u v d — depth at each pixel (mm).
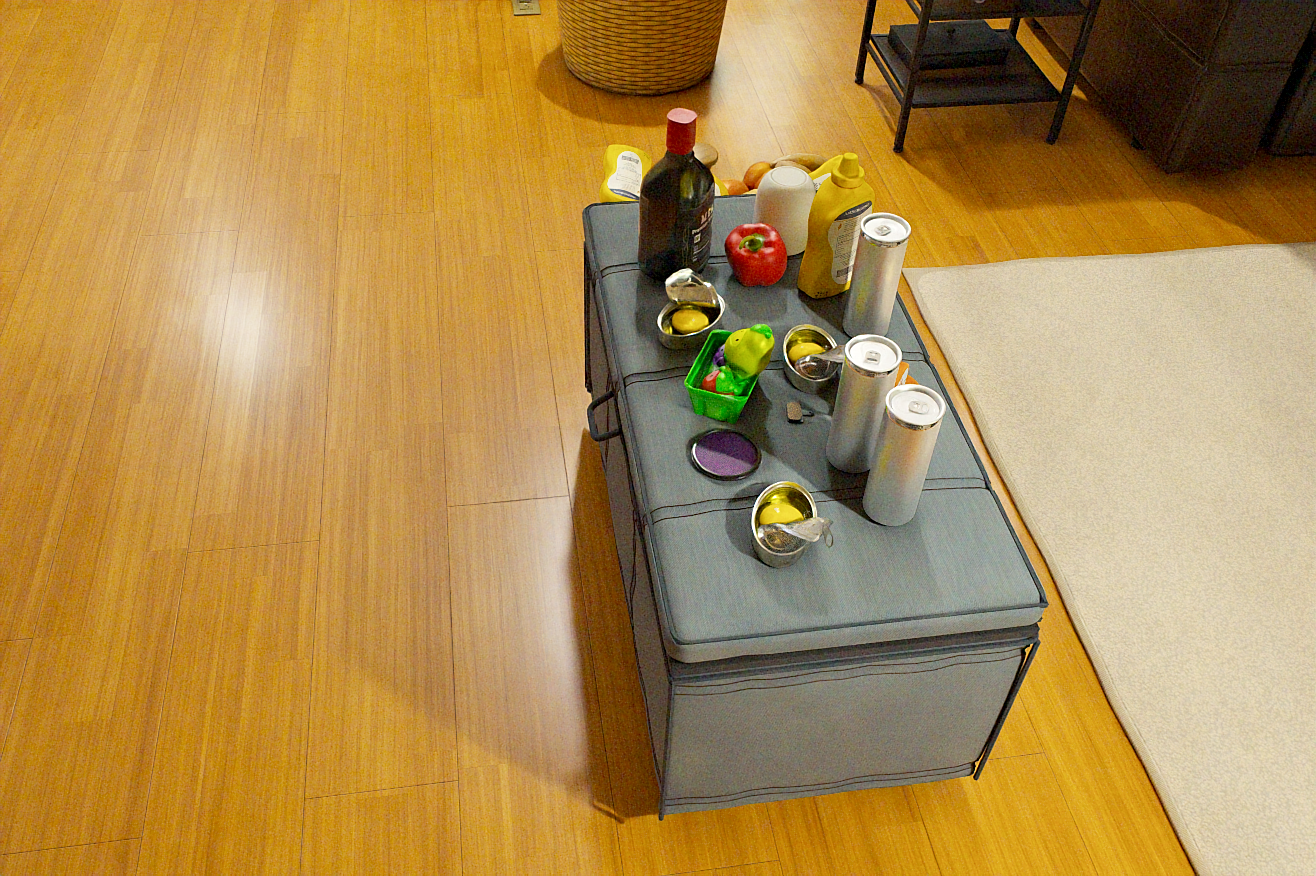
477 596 1704
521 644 1647
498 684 1599
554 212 2404
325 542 1767
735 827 1463
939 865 1436
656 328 1483
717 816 1473
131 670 1597
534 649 1642
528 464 1895
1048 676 1638
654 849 1439
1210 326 2197
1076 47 2504
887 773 1417
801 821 1472
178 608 1672
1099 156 2629
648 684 1423
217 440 1911
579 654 1638
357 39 2910
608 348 1480
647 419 1368
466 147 2570
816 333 1461
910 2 2463
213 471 1862
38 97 2663
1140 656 1655
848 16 3090
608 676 1614
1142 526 1835
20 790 1467
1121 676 1629
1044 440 1963
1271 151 2484
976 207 2467
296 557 1744
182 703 1563
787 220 1556
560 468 1891
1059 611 1719
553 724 1558
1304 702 1614
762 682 1234
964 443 1362
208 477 1853
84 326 2102
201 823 1444
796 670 1212
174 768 1495
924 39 2425
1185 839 1460
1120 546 1804
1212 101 2376
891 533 1251
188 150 2526
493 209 2405
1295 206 2509
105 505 1805
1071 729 1578
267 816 1453
